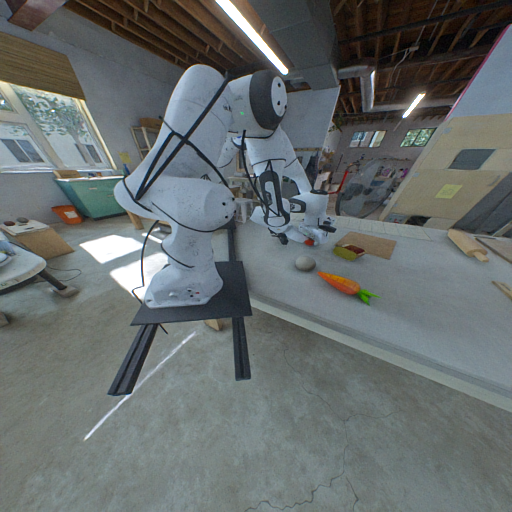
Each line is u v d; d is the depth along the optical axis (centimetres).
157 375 90.4
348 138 884.8
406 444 69.5
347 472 63.0
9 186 246.3
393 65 324.4
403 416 77.2
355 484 60.6
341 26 258.3
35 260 126.9
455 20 257.7
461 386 38.0
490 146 209.2
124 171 345.0
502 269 68.6
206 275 43.6
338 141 889.8
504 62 199.7
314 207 67.5
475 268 69.0
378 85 473.5
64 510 55.2
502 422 75.9
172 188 26.3
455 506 57.0
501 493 59.4
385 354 43.4
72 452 66.2
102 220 320.1
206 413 77.1
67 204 304.8
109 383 86.8
